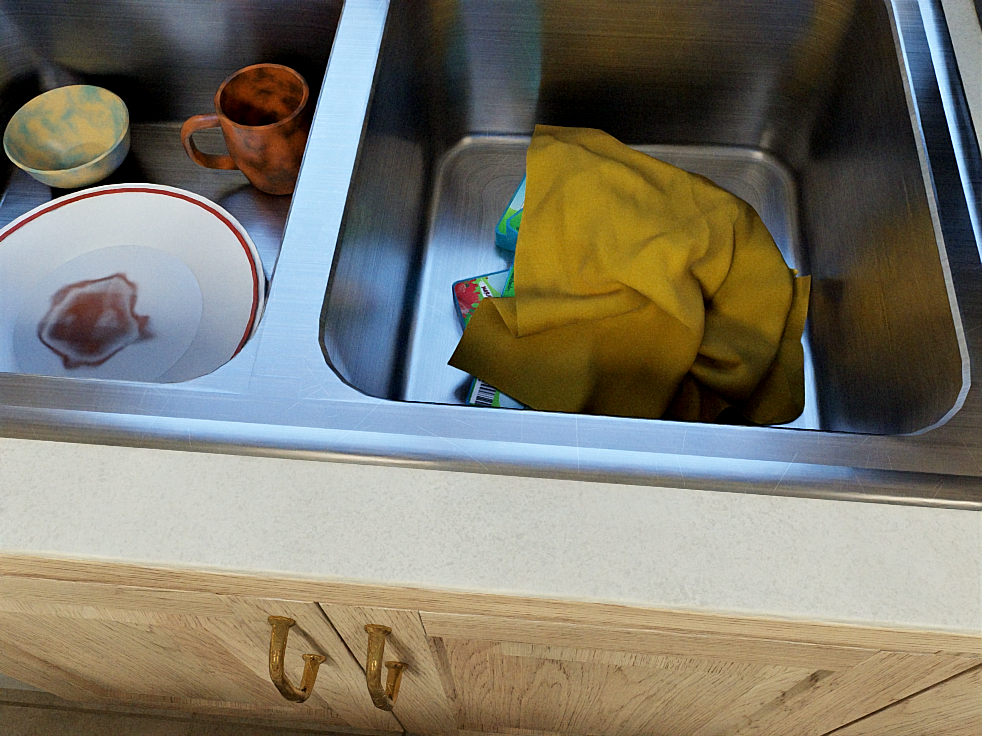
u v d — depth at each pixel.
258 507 0.444
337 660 0.771
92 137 0.826
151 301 0.735
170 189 0.777
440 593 0.430
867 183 0.634
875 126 0.630
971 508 0.437
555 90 0.777
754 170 0.806
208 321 0.719
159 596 0.627
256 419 0.467
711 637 0.591
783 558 0.427
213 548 0.434
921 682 0.649
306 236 0.529
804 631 0.432
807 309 0.720
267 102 0.794
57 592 0.644
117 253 0.761
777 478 0.444
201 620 0.701
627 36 0.725
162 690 1.022
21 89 0.811
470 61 0.758
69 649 0.846
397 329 0.691
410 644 0.690
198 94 0.816
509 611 0.448
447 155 0.818
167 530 0.439
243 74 0.757
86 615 0.714
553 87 0.774
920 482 0.442
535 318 0.650
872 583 0.420
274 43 0.762
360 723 1.108
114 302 0.734
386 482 0.450
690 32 0.717
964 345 0.485
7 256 0.748
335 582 0.432
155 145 0.833
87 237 0.764
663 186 0.711
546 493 0.446
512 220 0.734
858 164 0.654
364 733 1.241
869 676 0.647
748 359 0.657
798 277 0.738
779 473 0.445
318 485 0.450
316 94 0.804
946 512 0.438
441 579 0.424
